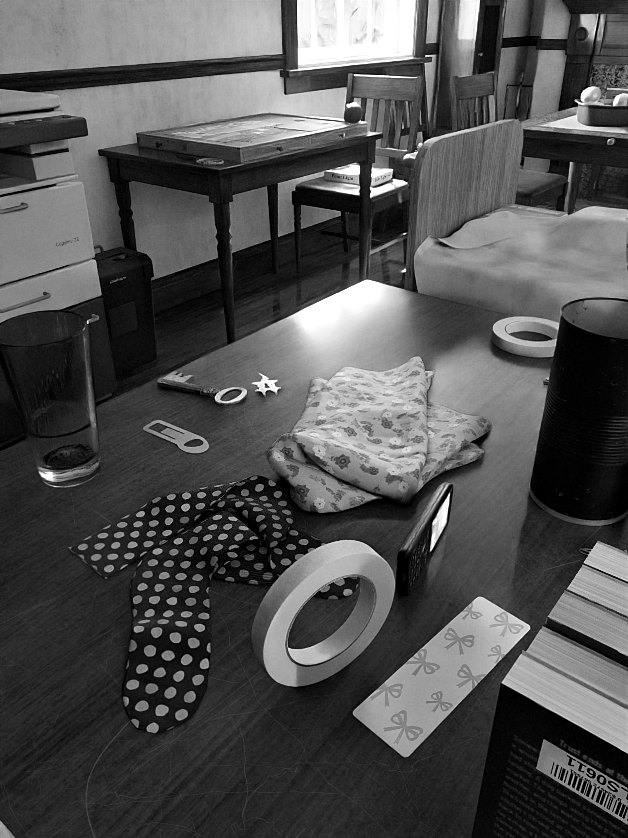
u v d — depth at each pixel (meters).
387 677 0.532
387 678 0.531
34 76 2.418
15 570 0.636
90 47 2.571
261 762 0.472
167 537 0.670
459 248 1.338
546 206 4.854
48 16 2.416
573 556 0.648
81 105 2.614
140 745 0.484
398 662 0.544
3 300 1.991
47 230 2.032
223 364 1.003
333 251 3.996
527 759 0.325
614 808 0.302
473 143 1.352
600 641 0.336
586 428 0.639
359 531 0.680
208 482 0.753
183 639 0.556
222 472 0.769
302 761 0.473
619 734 0.293
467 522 0.691
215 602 0.600
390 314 1.164
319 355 1.027
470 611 0.588
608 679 0.323
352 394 0.885
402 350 1.041
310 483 0.701
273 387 0.934
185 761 0.473
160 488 0.744
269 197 3.457
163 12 2.765
